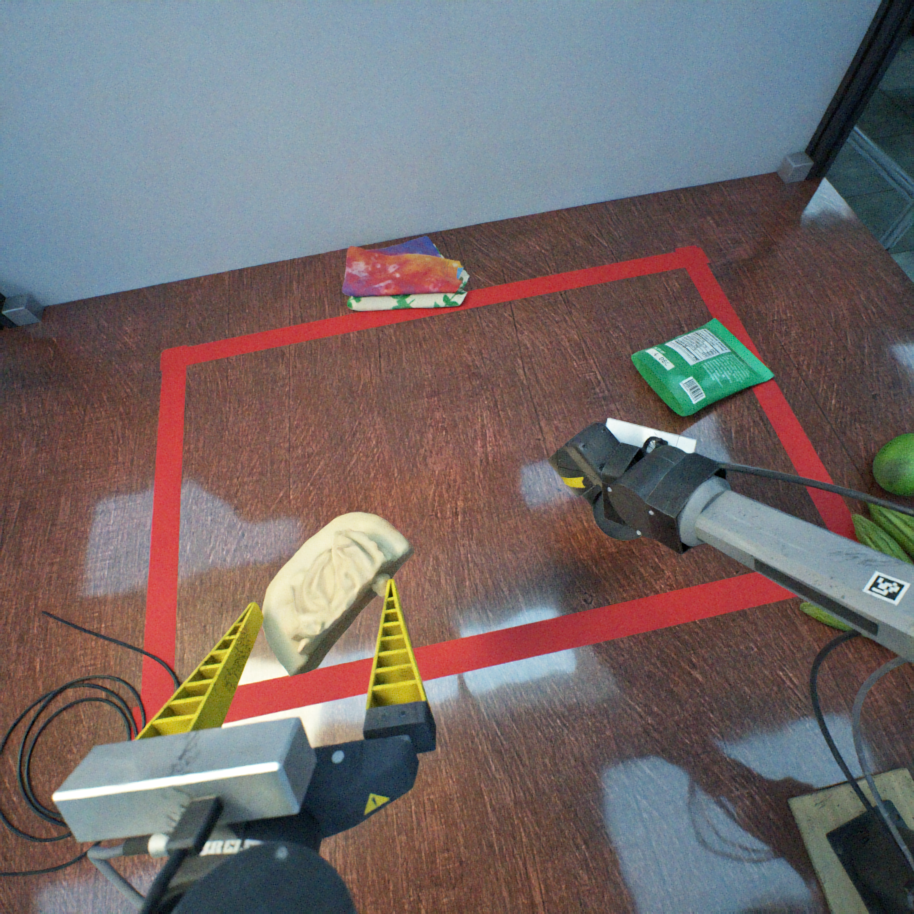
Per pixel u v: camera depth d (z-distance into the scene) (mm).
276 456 725
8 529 693
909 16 707
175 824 187
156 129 685
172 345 831
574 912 479
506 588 624
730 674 567
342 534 364
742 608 598
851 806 498
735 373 719
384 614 326
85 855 515
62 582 654
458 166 822
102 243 810
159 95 651
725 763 528
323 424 746
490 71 708
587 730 549
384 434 733
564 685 571
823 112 866
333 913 155
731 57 755
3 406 791
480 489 686
